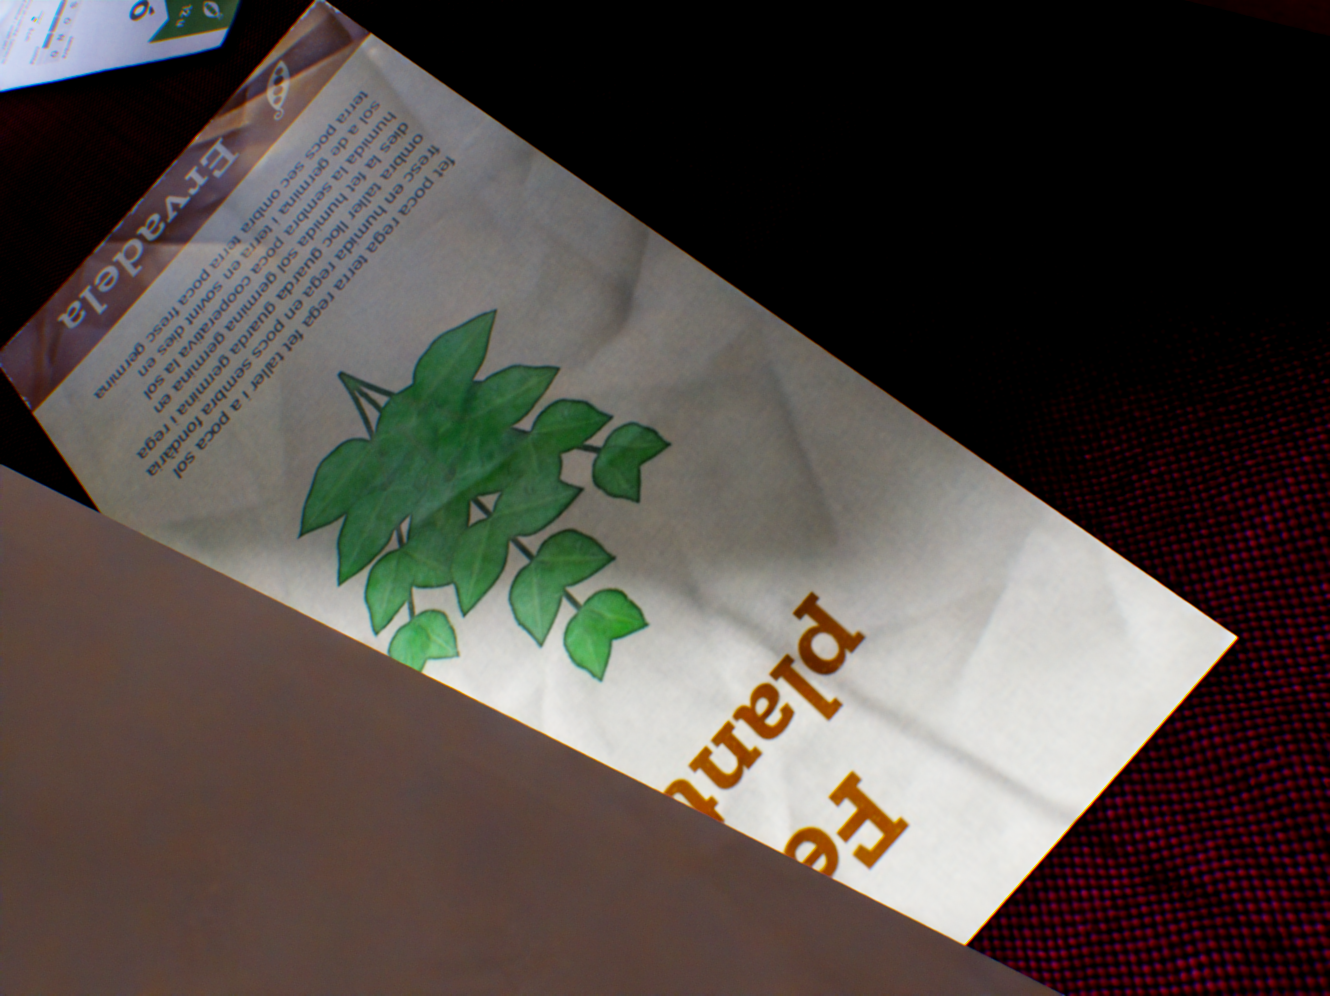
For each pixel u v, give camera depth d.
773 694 0.149
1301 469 0.134
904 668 0.144
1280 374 0.139
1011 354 0.155
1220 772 0.126
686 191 0.190
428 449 0.188
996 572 0.143
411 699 0.063
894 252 0.169
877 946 0.059
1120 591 0.136
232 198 0.230
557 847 0.052
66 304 0.240
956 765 0.137
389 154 0.216
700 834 0.063
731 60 0.197
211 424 0.210
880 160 0.176
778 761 0.146
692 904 0.053
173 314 0.226
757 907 0.056
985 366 0.156
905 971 0.057
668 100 0.199
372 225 0.211
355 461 0.193
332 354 0.204
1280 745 0.125
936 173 0.171
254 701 0.052
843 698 0.146
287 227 0.221
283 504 0.196
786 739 0.147
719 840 0.064
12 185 0.284
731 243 0.182
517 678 0.166
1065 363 0.151
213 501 0.203
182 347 0.221
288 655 0.061
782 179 0.182
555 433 0.178
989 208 0.165
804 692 0.148
